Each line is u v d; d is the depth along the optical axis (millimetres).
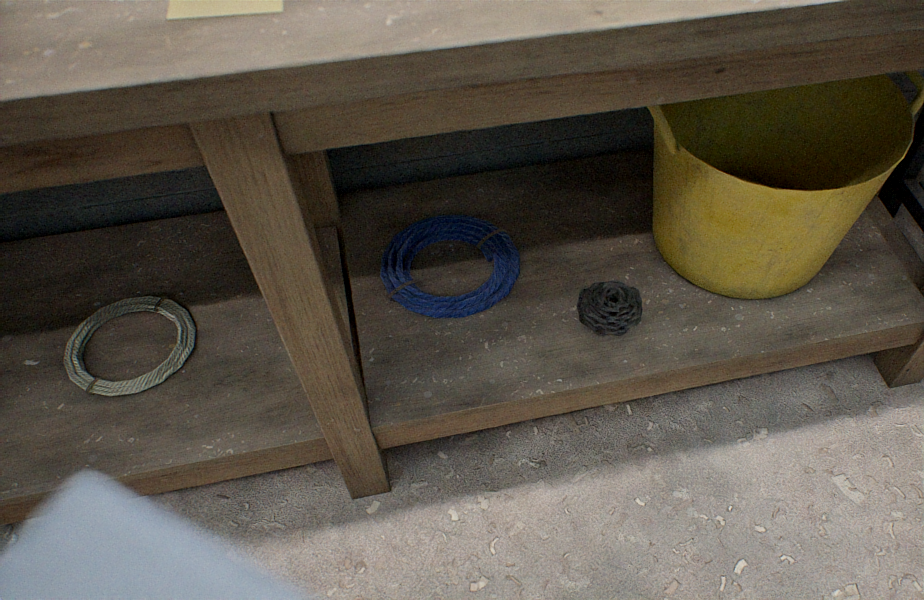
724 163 1523
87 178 734
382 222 1455
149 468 1156
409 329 1316
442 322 1326
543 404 1292
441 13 680
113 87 614
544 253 1423
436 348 1295
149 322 1307
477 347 1299
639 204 1503
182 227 1432
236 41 648
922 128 1595
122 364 1258
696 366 1296
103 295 1337
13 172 710
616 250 1433
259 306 1334
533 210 1485
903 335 1403
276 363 1268
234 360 1269
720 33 712
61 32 648
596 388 1275
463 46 659
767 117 1442
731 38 719
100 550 188
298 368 1032
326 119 745
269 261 862
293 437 1192
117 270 1369
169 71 623
